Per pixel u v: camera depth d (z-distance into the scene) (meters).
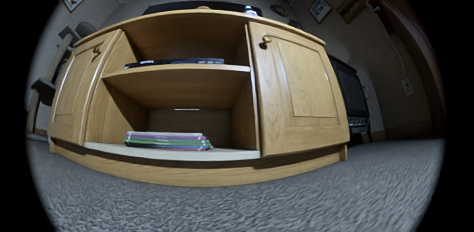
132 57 0.371
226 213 0.137
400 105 0.301
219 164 0.266
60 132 0.115
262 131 0.256
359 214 0.062
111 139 0.285
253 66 0.311
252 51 0.317
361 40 0.525
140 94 0.386
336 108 0.334
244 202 0.172
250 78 0.311
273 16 1.149
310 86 0.316
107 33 0.226
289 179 0.269
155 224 0.087
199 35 0.399
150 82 0.316
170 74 0.293
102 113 0.242
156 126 0.576
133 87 0.324
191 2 0.607
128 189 0.156
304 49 0.368
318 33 1.011
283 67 0.313
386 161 0.151
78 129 0.150
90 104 0.191
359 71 0.633
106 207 0.075
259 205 0.157
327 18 0.805
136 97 0.406
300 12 1.198
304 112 0.288
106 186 0.130
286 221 0.104
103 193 0.102
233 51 0.512
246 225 0.107
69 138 0.131
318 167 0.315
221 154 0.244
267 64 0.298
